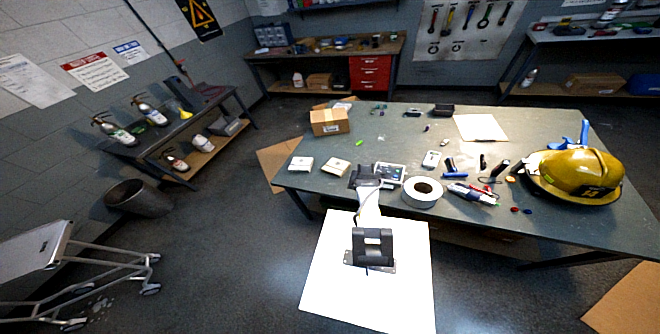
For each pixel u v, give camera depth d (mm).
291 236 1785
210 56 2594
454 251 1521
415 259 794
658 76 2172
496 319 1228
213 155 2480
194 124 2601
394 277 761
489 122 1312
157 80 2125
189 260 1759
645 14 1880
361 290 747
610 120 2218
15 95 1386
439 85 3064
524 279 1345
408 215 1577
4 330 1562
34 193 1551
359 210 532
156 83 2121
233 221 1976
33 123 1477
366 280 767
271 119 3213
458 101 2857
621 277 1284
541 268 1202
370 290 743
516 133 1217
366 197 573
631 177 1734
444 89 3094
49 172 1596
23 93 1408
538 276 1346
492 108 1414
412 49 2756
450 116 1414
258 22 3058
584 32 1906
